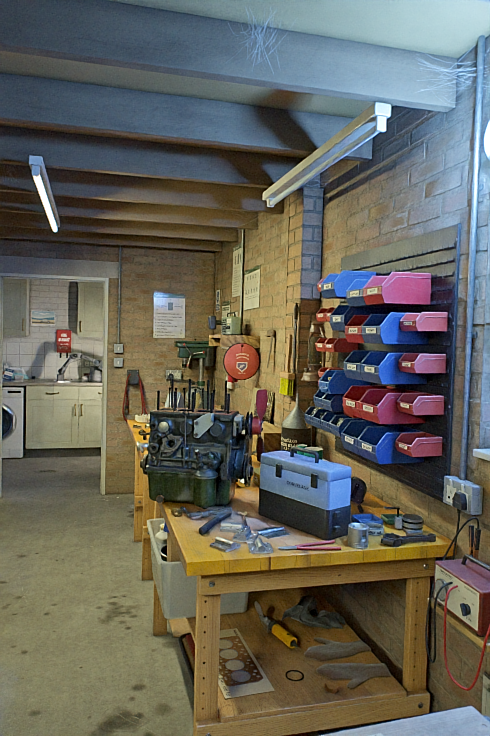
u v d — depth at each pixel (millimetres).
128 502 5345
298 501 1988
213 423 2231
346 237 2783
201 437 2244
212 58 1750
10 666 2692
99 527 4640
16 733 2247
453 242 1944
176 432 2263
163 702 2460
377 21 1741
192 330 5714
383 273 2392
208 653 1822
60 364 7637
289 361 3119
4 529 4534
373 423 2345
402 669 2233
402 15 1705
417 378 2061
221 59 1756
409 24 1752
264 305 4080
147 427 4040
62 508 5110
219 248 5431
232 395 4954
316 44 1828
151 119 2299
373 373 2058
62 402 7105
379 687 1993
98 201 3992
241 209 3631
